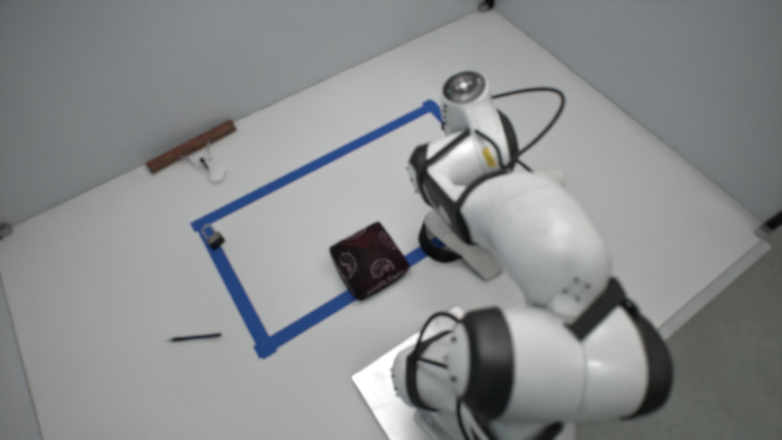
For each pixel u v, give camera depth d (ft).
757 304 6.715
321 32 4.725
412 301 3.877
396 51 5.481
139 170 4.605
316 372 3.584
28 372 3.592
